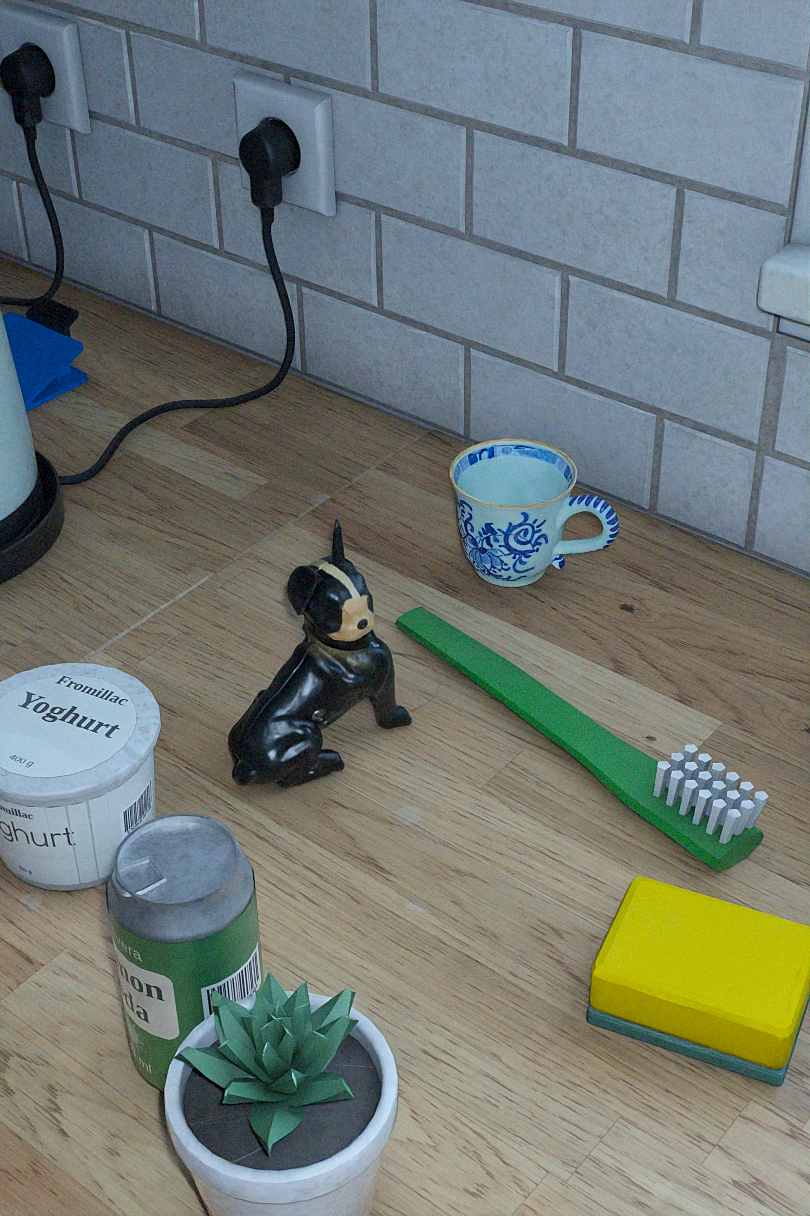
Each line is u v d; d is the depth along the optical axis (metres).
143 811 0.852
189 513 1.122
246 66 1.148
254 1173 0.628
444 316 1.139
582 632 1.013
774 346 0.987
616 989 0.759
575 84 0.988
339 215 1.157
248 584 1.057
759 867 0.858
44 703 0.852
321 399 1.238
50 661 1.000
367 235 1.149
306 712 0.896
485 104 1.034
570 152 1.013
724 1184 0.714
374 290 1.171
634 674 0.981
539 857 0.866
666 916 0.782
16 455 1.053
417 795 0.904
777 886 0.848
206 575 1.066
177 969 0.691
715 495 1.064
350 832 0.882
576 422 1.109
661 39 0.938
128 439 1.197
